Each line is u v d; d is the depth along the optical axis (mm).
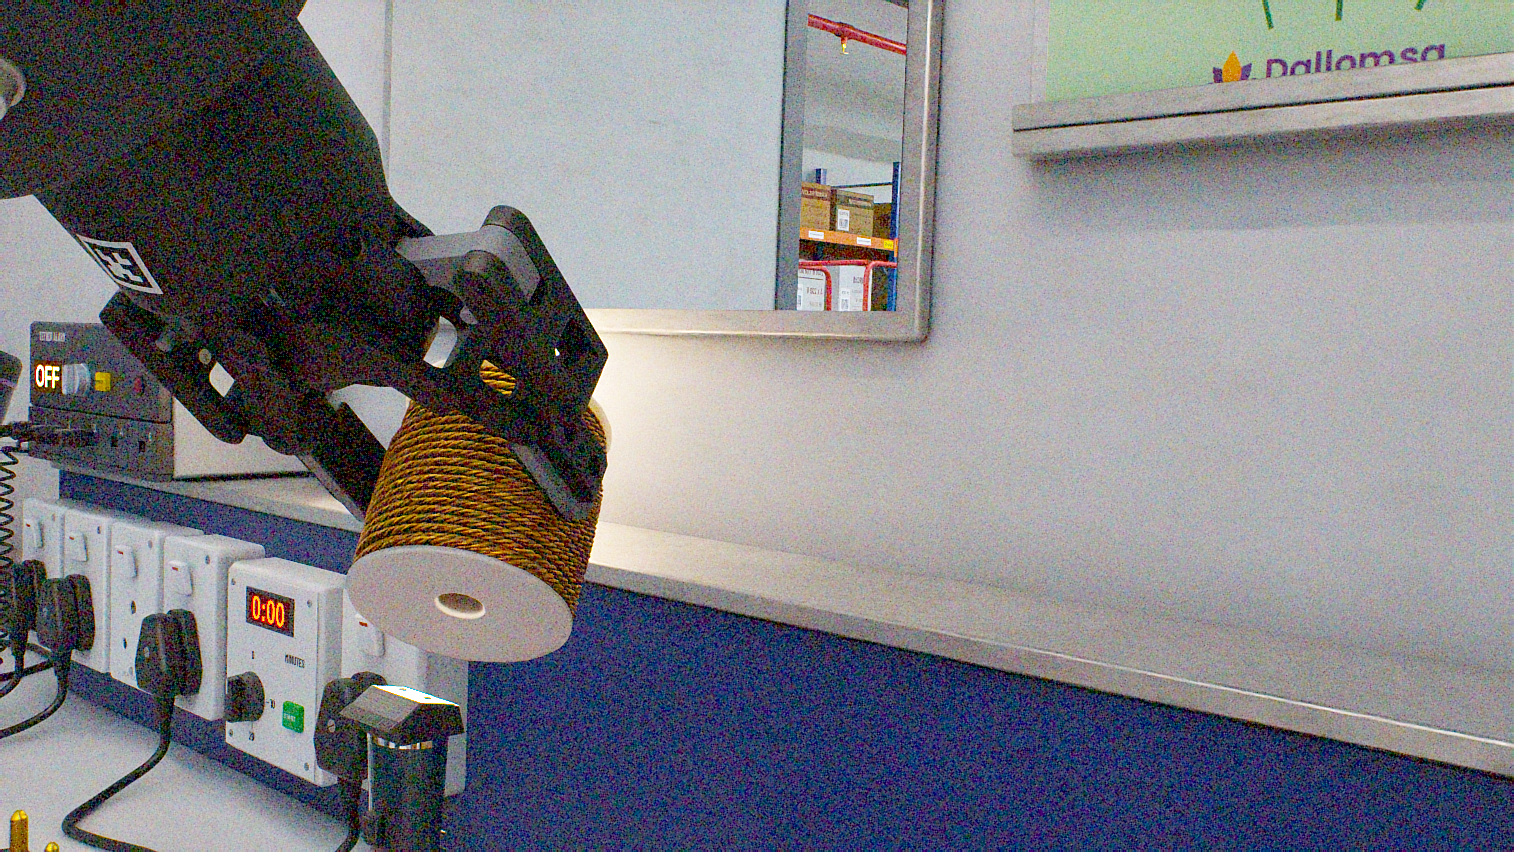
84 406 1059
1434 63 522
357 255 345
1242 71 582
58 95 277
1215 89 580
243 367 384
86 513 1063
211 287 327
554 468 402
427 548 394
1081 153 631
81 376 1046
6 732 1025
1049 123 633
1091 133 619
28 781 941
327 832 866
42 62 272
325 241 333
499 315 345
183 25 283
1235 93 574
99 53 275
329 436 430
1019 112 644
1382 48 543
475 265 336
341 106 338
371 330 362
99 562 1041
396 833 567
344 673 809
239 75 294
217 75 290
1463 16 523
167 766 985
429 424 424
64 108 279
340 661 835
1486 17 518
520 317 346
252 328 367
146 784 944
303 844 844
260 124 313
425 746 564
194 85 288
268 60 314
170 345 395
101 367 1036
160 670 913
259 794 932
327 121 331
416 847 568
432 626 434
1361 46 549
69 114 280
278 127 317
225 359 429
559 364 362
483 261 337
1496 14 516
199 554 931
